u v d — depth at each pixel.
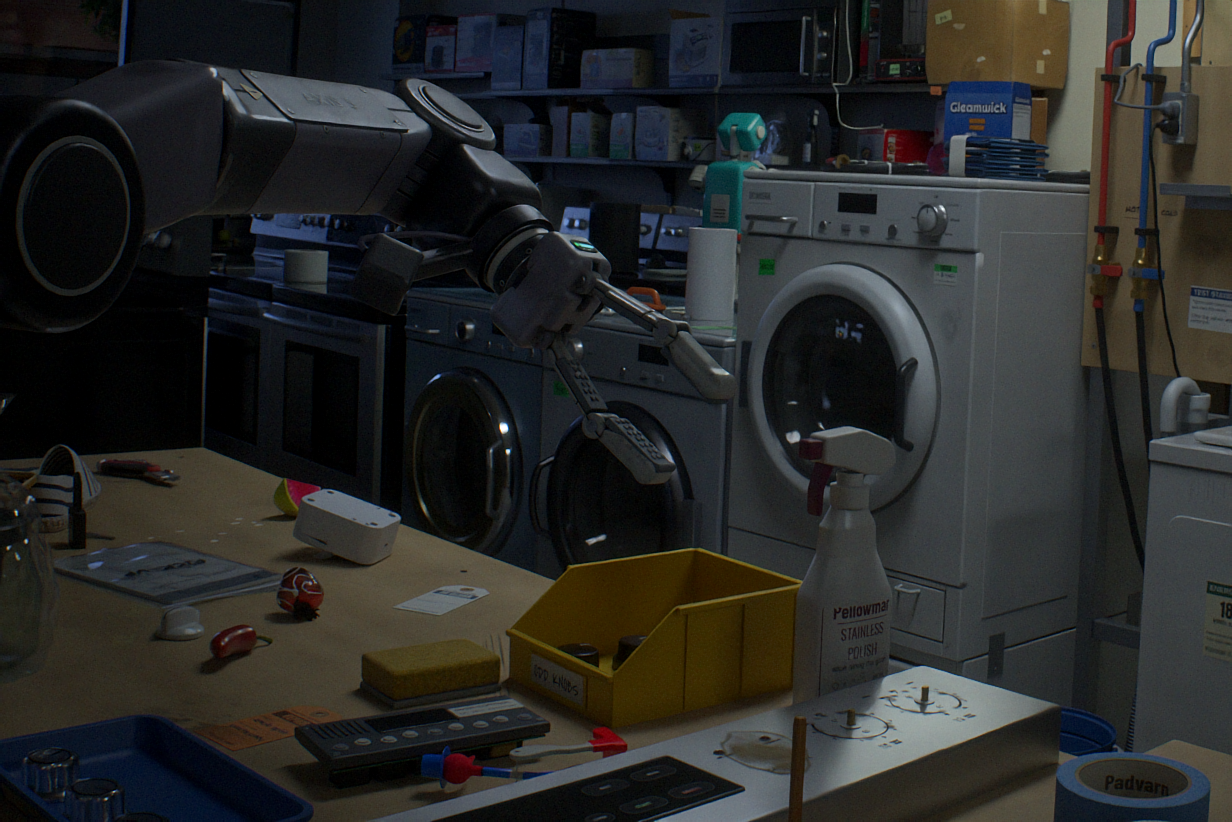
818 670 1.361
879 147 6.935
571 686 1.362
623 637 1.490
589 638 1.503
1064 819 1.042
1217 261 3.120
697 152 7.751
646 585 1.551
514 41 8.802
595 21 8.774
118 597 1.581
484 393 4.099
